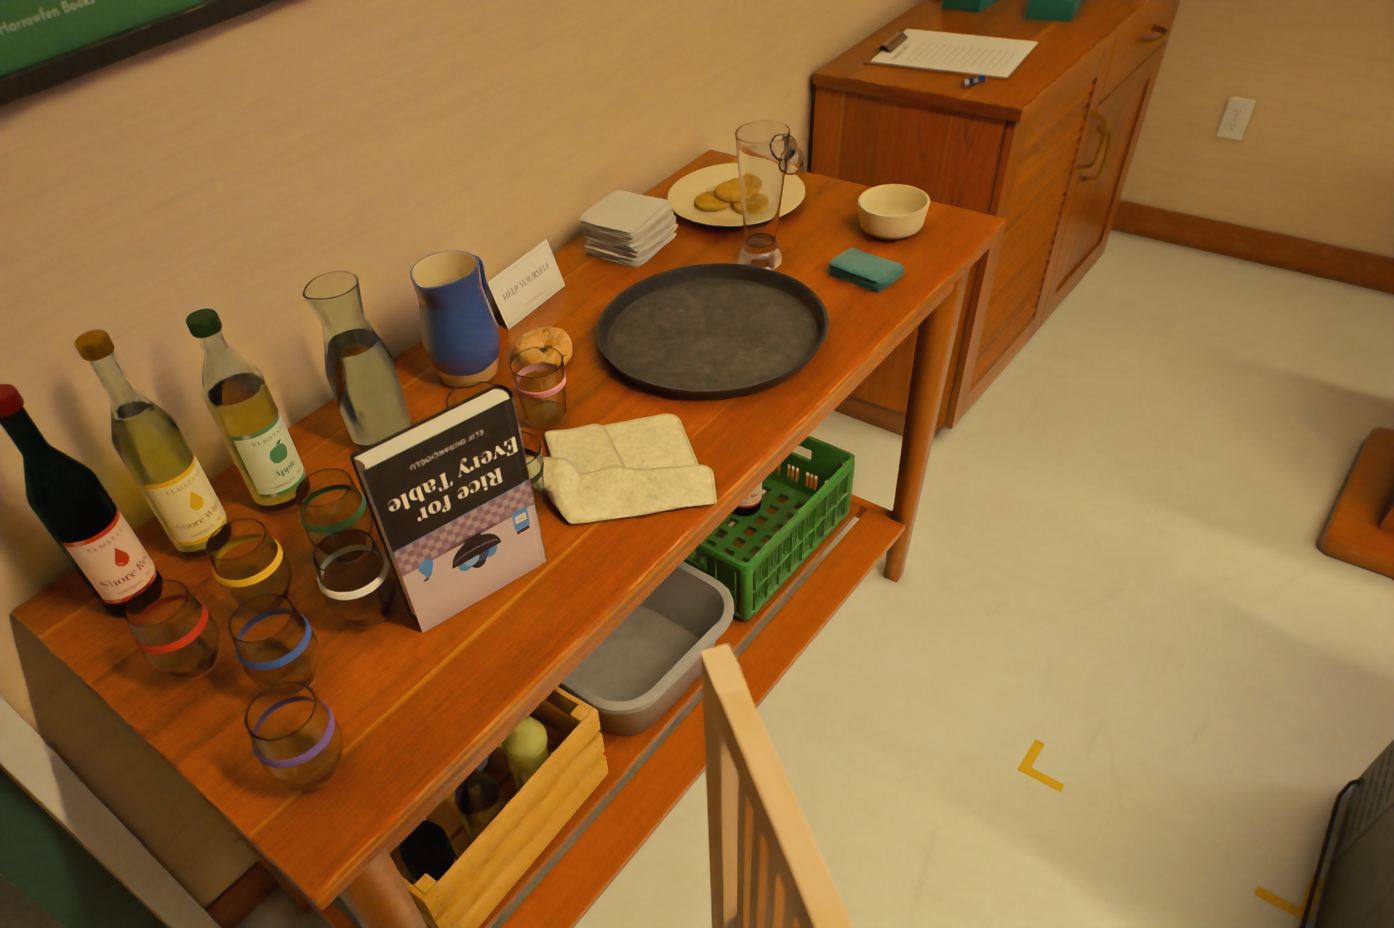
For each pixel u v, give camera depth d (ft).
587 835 5.298
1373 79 8.275
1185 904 5.359
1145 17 7.376
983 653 6.689
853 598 7.155
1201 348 8.825
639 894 5.719
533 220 5.306
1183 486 7.621
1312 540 7.102
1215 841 5.592
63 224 3.456
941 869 5.641
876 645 6.830
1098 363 8.823
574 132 5.269
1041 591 7.023
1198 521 7.346
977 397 8.164
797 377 4.410
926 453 6.344
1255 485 7.550
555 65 4.959
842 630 6.955
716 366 4.509
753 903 2.363
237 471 4.334
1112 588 6.976
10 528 3.765
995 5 7.339
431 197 4.691
